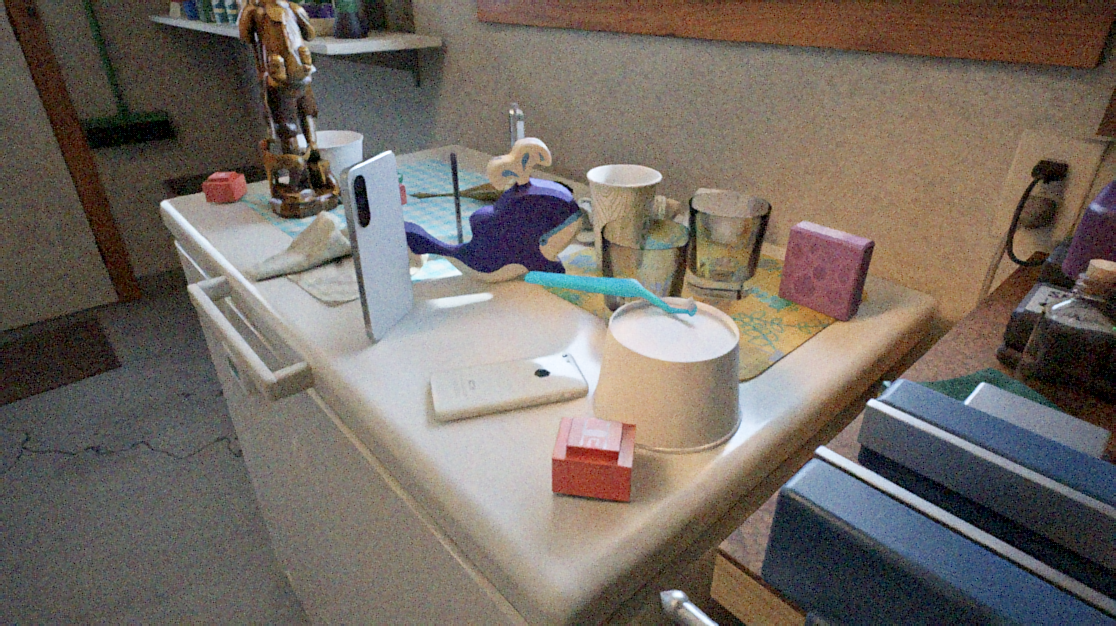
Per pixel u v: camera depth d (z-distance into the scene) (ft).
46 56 6.712
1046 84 1.965
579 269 2.310
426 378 1.693
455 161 2.346
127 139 7.283
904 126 2.314
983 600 0.547
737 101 2.800
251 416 3.065
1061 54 1.878
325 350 1.823
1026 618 0.531
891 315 2.005
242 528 4.739
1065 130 1.966
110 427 5.813
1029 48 1.930
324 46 3.835
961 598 0.552
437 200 3.051
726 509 1.423
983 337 1.566
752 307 2.040
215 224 2.764
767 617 0.954
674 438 1.411
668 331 1.499
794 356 1.788
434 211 2.906
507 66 3.938
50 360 6.812
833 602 0.661
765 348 1.814
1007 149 2.097
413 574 1.741
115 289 8.008
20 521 4.804
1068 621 0.529
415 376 1.701
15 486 5.136
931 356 1.487
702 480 1.354
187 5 6.120
